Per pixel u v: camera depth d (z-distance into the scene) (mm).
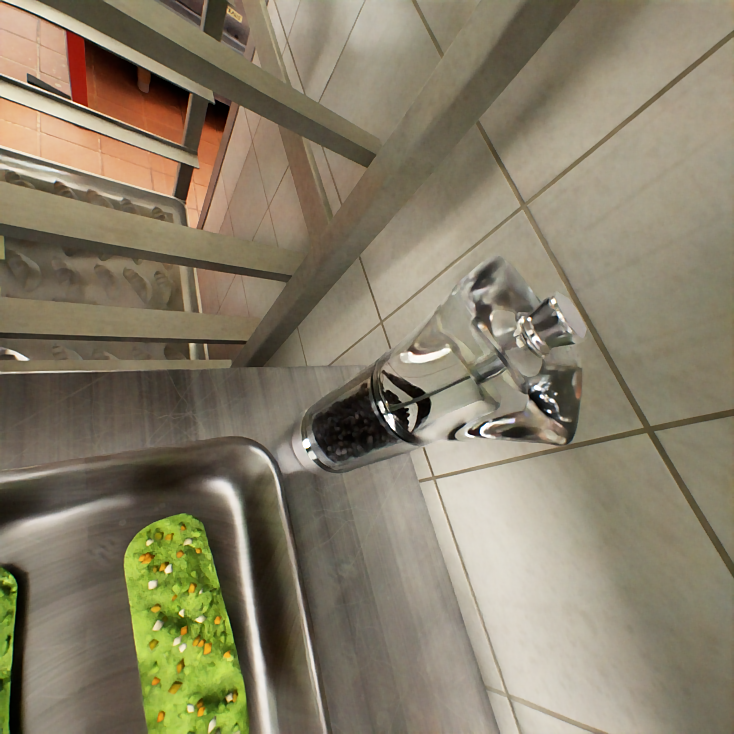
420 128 173
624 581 177
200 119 581
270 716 159
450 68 158
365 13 328
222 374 219
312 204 275
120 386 182
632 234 170
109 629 141
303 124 173
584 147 186
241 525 185
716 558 151
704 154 151
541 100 203
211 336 364
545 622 209
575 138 189
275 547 174
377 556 229
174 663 135
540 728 214
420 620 228
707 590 154
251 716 157
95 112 533
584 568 191
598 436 184
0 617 119
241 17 1288
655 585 168
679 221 157
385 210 214
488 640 240
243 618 169
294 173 299
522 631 220
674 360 159
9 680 114
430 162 188
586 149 185
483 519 240
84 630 138
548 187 200
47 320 282
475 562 246
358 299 347
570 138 191
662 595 166
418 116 174
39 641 130
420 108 172
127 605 147
